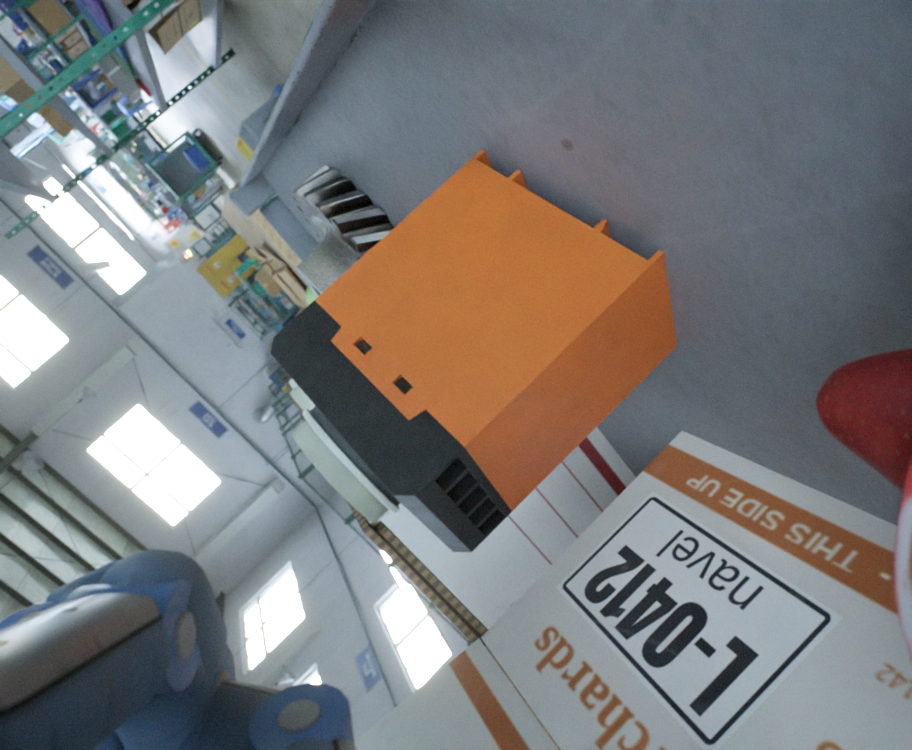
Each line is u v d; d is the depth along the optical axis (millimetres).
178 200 9971
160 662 107
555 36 156
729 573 217
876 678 171
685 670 203
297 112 381
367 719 13569
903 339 138
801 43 108
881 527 198
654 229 182
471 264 207
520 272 200
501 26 170
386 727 251
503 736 224
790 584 202
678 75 134
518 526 375
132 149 19235
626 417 325
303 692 128
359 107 302
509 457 194
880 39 97
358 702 14147
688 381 237
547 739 215
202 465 22078
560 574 262
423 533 358
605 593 241
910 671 168
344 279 222
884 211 119
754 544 220
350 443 189
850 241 130
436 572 364
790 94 116
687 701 196
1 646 85
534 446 200
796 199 133
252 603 21347
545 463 210
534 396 185
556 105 176
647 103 147
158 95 3868
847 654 179
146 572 120
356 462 195
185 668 118
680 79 134
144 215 20068
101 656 93
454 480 183
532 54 168
